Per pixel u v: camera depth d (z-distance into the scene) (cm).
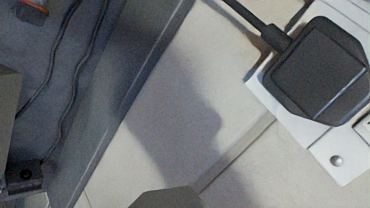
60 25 26.6
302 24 13.4
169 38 25.7
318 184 16.4
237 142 21.4
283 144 18.2
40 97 32.4
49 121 36.9
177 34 26.0
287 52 11.9
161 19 24.6
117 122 31.9
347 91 10.0
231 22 21.4
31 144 38.2
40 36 26.1
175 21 24.3
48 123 37.0
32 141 37.8
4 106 8.6
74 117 39.6
